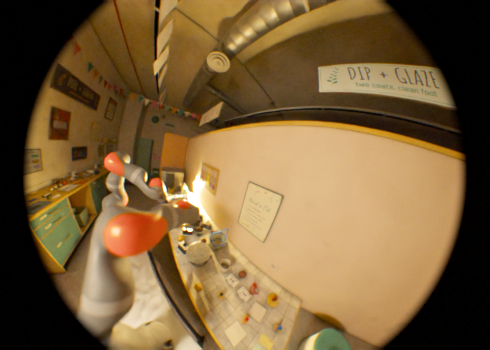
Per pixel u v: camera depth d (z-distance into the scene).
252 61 0.952
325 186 0.387
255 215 0.675
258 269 0.586
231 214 0.882
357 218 0.245
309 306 0.228
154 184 0.498
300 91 1.320
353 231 0.244
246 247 0.715
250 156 0.764
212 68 0.837
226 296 0.322
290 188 0.526
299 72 0.910
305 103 1.597
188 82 1.550
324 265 0.294
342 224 0.294
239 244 0.778
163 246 1.021
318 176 0.417
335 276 0.226
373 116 0.740
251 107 2.530
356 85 0.222
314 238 0.381
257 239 0.648
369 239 0.173
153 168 3.319
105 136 0.933
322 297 0.211
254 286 0.420
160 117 2.989
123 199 0.401
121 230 0.086
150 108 2.487
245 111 2.672
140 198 1.791
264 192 0.641
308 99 1.435
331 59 0.458
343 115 1.288
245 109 2.730
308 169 0.458
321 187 0.401
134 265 0.243
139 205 1.550
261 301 0.309
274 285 0.434
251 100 2.163
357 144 0.268
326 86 0.366
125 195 0.426
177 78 1.350
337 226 0.310
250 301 0.307
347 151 0.308
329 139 0.374
